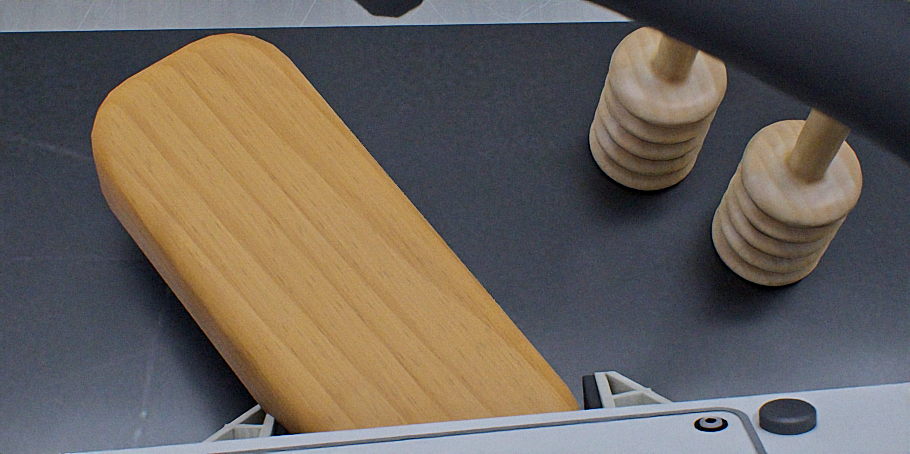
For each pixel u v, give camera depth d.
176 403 0.259
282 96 0.248
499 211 0.281
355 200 0.241
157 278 0.270
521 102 0.293
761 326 0.275
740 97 0.297
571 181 0.285
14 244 0.271
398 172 0.283
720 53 0.052
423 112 0.290
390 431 0.172
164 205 0.238
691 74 0.266
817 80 0.050
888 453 0.156
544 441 0.166
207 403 0.260
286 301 0.232
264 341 0.229
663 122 0.263
